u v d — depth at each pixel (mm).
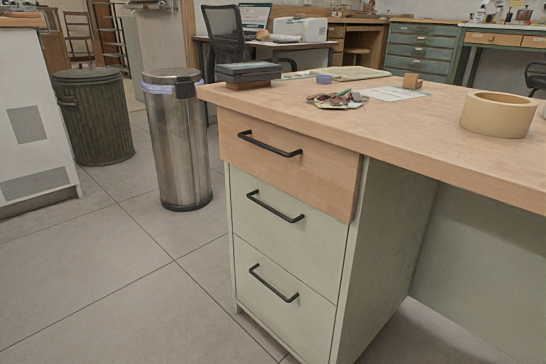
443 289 986
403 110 578
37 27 1353
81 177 1898
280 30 2278
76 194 1706
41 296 1108
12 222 1482
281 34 2282
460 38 2607
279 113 552
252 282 921
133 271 1230
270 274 839
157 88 1332
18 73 1323
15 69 1312
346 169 534
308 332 797
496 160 384
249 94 652
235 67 665
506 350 903
